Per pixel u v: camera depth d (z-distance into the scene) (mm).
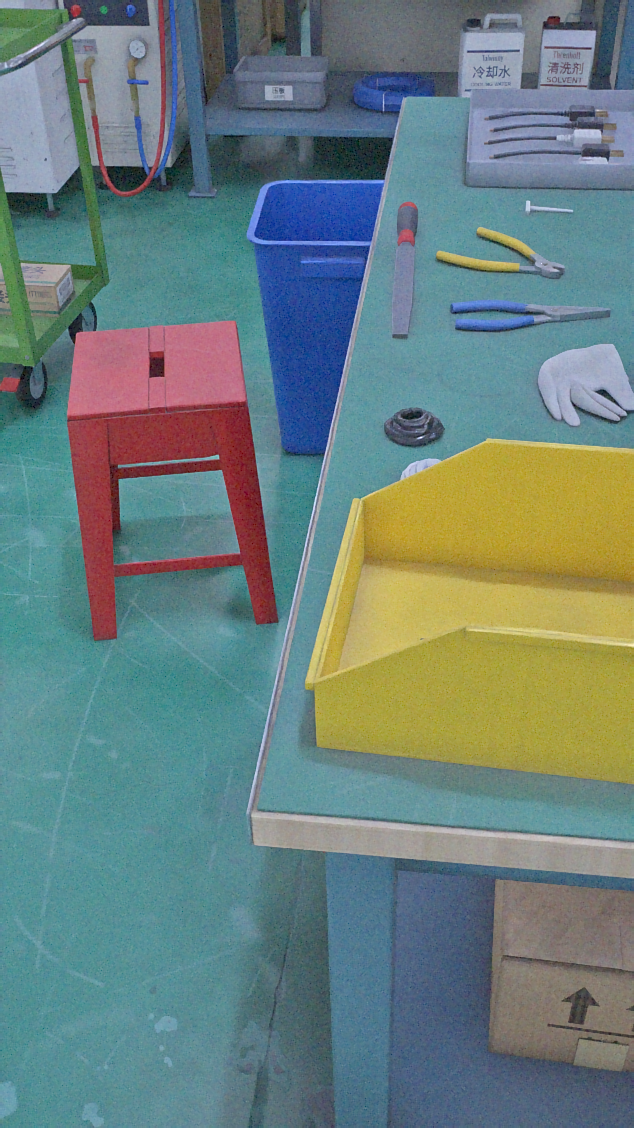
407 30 3921
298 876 1563
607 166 1462
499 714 672
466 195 1480
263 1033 1382
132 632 1974
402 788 693
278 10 5076
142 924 1508
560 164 1468
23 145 3356
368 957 839
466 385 1084
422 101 1812
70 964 1464
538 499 806
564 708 660
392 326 1175
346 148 3979
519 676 650
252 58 3712
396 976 1199
